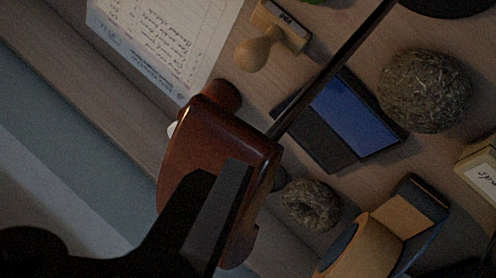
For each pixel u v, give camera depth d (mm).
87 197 718
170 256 79
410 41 434
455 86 404
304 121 590
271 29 489
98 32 748
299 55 527
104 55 785
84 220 705
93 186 727
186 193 103
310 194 623
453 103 409
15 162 699
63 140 736
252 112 646
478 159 429
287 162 674
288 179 701
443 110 412
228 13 549
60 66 753
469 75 422
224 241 88
